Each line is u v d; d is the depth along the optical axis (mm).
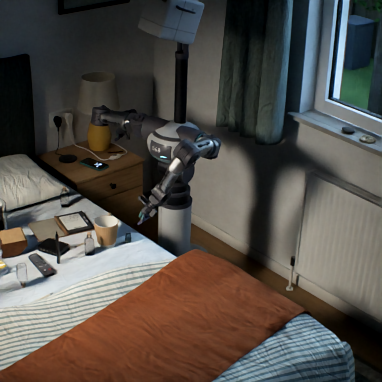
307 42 3428
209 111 4079
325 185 3461
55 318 2606
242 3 3359
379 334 3584
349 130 3372
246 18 3383
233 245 4242
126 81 4244
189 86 4144
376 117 3401
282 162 3773
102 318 2606
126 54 4169
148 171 4630
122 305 2675
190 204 3425
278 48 3315
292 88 3573
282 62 3353
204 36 3931
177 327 2577
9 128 3743
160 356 2439
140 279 2813
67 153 4032
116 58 4133
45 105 3936
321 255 3614
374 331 3605
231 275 2866
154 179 4657
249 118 3564
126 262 3065
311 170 3553
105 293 2746
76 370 2361
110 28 4025
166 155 3213
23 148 3852
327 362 2467
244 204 4087
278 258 4005
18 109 3739
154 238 4313
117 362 2404
